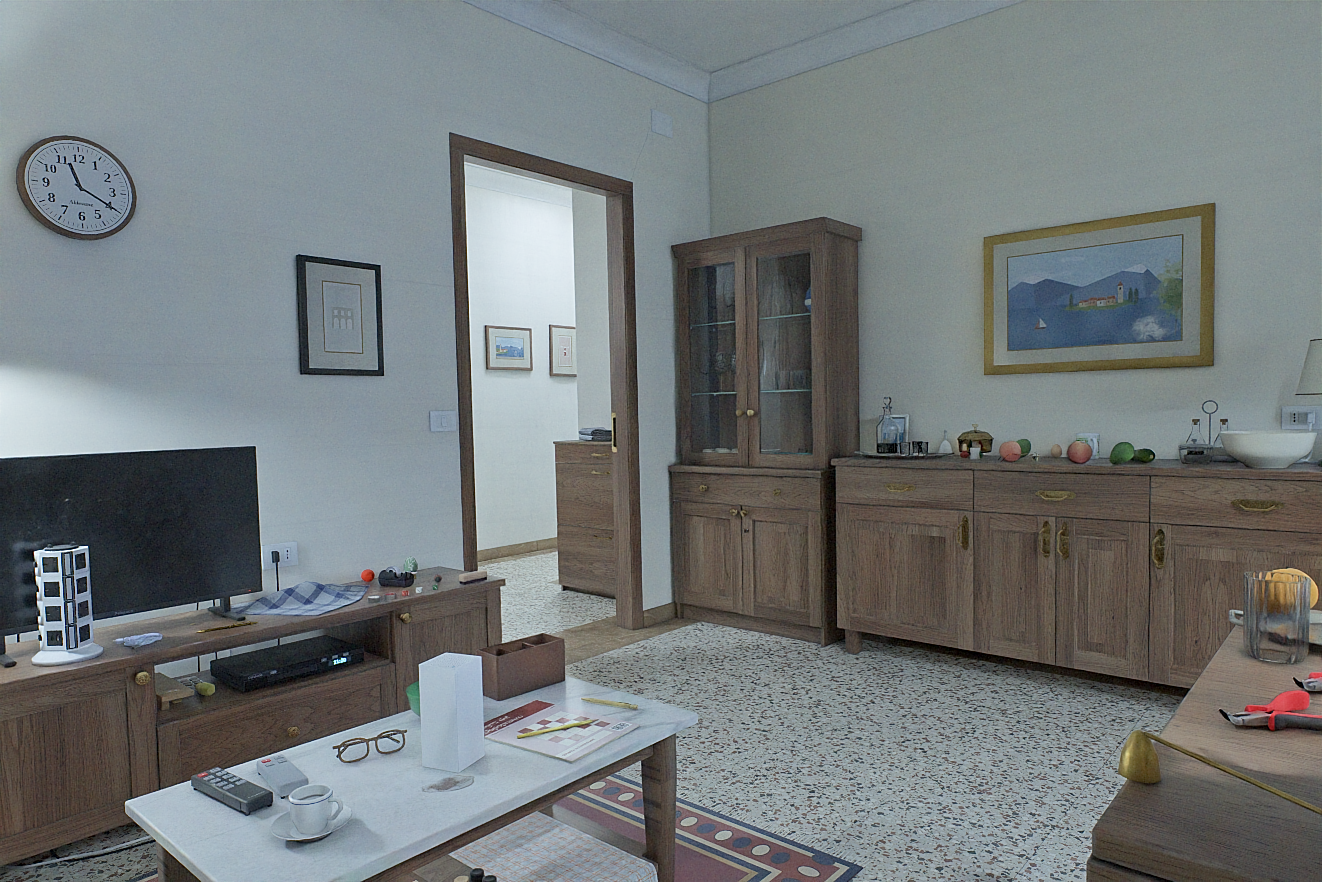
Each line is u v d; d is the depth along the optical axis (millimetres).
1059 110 3347
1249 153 2950
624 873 1672
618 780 2443
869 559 3512
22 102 2264
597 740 1595
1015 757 2553
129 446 2469
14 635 2271
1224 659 1025
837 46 3942
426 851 1311
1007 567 3140
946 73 3636
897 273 3832
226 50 2653
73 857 2073
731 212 4420
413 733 1663
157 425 2524
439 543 3275
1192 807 658
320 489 2909
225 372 2667
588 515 4838
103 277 2412
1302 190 2859
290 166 2811
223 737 2263
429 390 3229
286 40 2794
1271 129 2906
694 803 2296
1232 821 635
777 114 4204
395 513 3129
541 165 3617
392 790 1413
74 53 2350
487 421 6140
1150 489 2829
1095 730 2747
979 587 3212
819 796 2327
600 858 1732
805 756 2594
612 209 4052
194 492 2392
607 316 5058
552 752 1544
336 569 2958
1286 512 2576
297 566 2853
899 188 3804
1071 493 2976
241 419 2707
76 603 2041
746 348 4005
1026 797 2294
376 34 3037
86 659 2044
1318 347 2631
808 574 3772
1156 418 3182
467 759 1498
